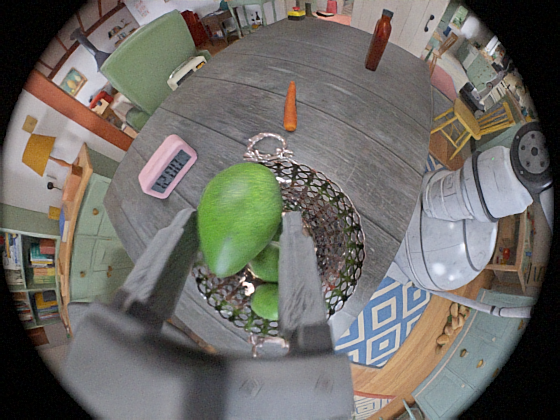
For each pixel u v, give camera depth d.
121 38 1.244
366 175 0.269
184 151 0.274
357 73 0.323
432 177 0.391
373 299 0.856
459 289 0.705
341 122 0.295
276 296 0.184
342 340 0.821
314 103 0.312
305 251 0.071
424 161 0.258
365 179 0.268
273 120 0.313
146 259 0.060
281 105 0.319
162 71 0.578
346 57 0.342
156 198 0.315
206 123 0.335
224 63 0.390
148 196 0.320
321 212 0.249
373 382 0.664
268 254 0.212
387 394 0.572
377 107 0.295
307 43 0.375
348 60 0.338
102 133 0.550
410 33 0.461
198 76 0.392
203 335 0.246
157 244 0.069
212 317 0.253
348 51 0.350
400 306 0.806
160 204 0.310
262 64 0.363
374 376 0.684
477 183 0.151
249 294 0.239
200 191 0.302
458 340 0.507
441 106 1.049
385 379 0.648
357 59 0.337
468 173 0.177
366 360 0.744
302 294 0.052
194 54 0.676
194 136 0.332
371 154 0.276
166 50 0.480
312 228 0.257
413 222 0.408
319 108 0.308
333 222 0.239
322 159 0.285
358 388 0.672
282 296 0.054
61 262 0.329
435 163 0.955
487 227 0.185
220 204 0.081
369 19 0.650
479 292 0.596
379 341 0.769
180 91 0.387
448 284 0.283
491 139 0.516
